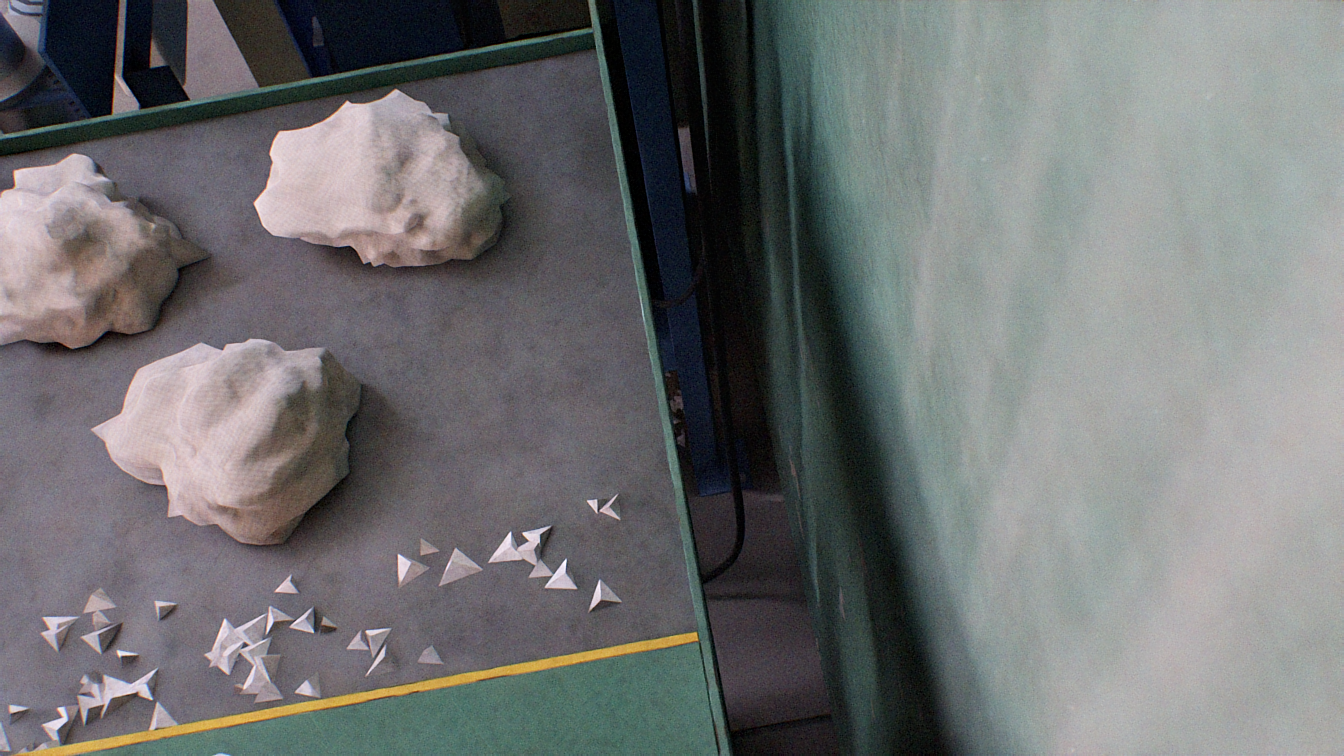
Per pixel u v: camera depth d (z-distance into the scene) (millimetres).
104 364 653
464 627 571
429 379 632
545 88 714
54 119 808
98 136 724
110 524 610
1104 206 279
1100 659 343
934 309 470
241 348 596
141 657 577
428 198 629
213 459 571
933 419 509
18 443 636
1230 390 233
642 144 956
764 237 1090
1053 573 374
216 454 571
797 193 810
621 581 575
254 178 702
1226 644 256
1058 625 379
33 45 778
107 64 815
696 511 1430
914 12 418
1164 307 256
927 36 407
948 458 494
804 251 829
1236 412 232
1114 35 256
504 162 692
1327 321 195
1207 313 237
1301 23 187
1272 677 237
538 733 476
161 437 583
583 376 626
